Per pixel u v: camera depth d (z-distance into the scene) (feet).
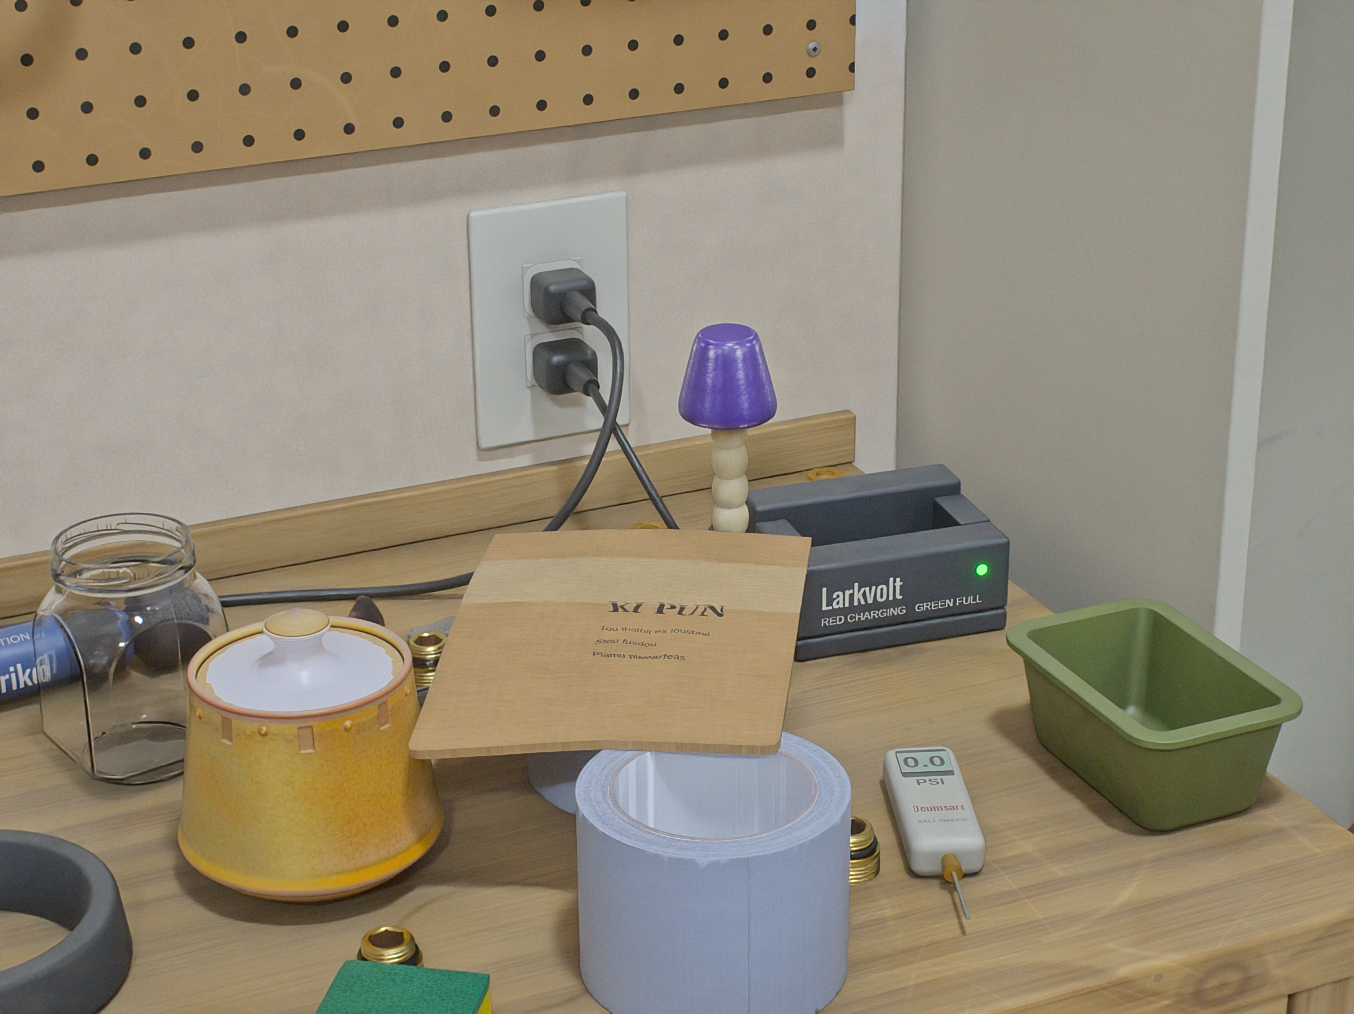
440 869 3.627
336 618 3.651
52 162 4.092
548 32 4.355
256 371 4.435
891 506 4.367
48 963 3.235
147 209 4.256
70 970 3.255
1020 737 3.960
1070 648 3.928
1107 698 3.976
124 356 4.329
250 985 3.370
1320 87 5.090
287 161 4.325
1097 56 4.146
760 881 3.172
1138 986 3.393
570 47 4.380
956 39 4.541
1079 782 3.833
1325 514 5.492
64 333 4.273
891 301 4.908
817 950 3.265
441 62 4.296
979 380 4.672
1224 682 3.802
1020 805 3.773
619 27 4.404
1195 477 4.095
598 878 3.247
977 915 3.507
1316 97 5.095
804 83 4.586
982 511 4.744
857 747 3.936
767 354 4.838
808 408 4.917
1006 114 4.431
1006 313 4.544
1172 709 3.919
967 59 4.518
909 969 3.390
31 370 4.273
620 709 3.478
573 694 3.526
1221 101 3.864
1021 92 4.374
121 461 4.393
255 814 3.438
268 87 4.191
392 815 3.491
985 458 4.700
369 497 4.573
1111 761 3.712
